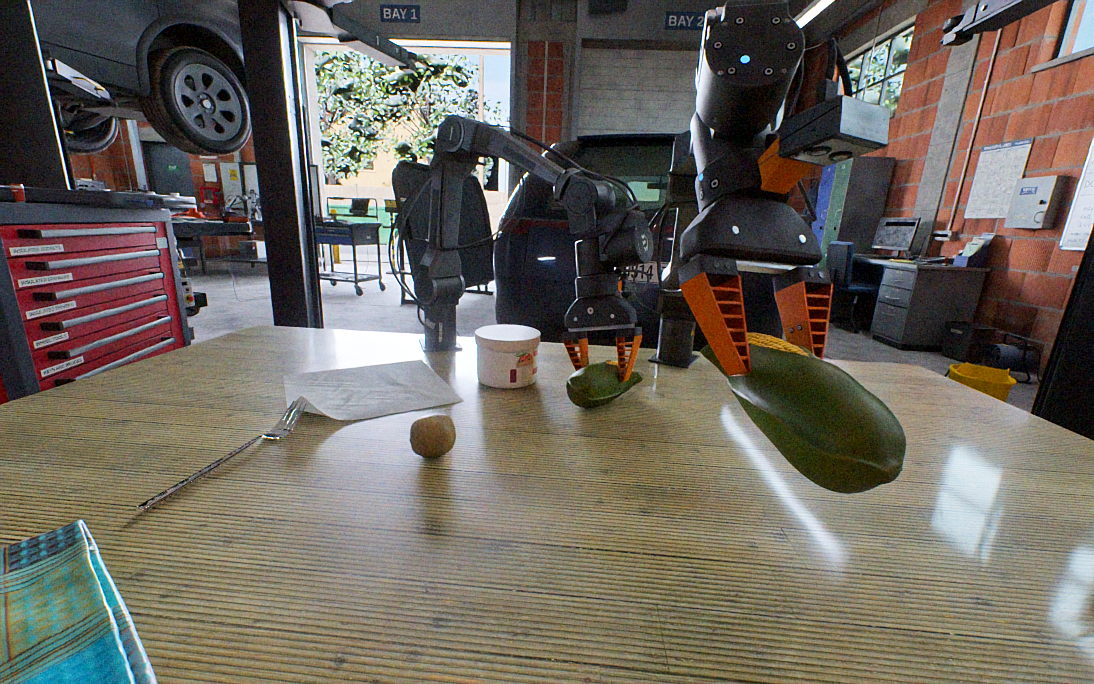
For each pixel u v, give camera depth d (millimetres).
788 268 337
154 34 3176
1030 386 3176
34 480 435
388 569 344
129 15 3043
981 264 3803
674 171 601
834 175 5317
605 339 2682
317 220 5618
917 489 481
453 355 878
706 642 294
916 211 4638
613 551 372
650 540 387
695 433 590
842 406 243
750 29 285
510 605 316
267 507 410
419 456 506
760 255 322
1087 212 3116
